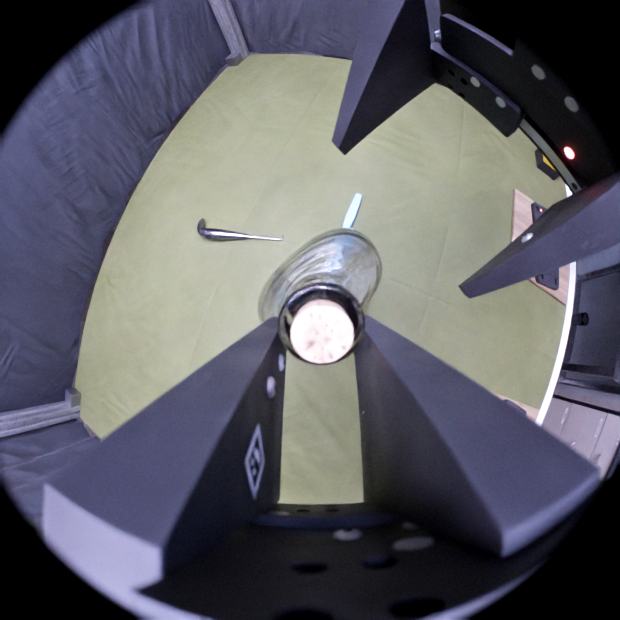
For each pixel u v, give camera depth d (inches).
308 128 16.95
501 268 2.88
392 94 3.30
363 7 9.94
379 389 2.34
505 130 2.68
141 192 18.59
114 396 17.15
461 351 14.16
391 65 2.55
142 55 10.33
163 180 18.32
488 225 14.52
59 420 14.74
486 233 14.51
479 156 14.96
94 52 6.23
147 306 17.27
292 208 16.41
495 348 13.80
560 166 2.20
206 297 16.63
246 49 18.19
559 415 27.70
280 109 17.52
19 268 10.08
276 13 12.67
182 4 8.25
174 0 7.16
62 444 13.50
